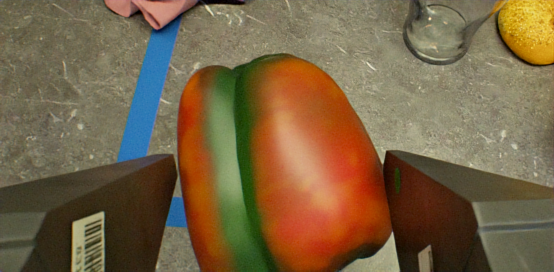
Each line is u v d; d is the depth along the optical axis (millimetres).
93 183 98
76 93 377
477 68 446
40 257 70
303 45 429
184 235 343
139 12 420
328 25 443
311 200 149
